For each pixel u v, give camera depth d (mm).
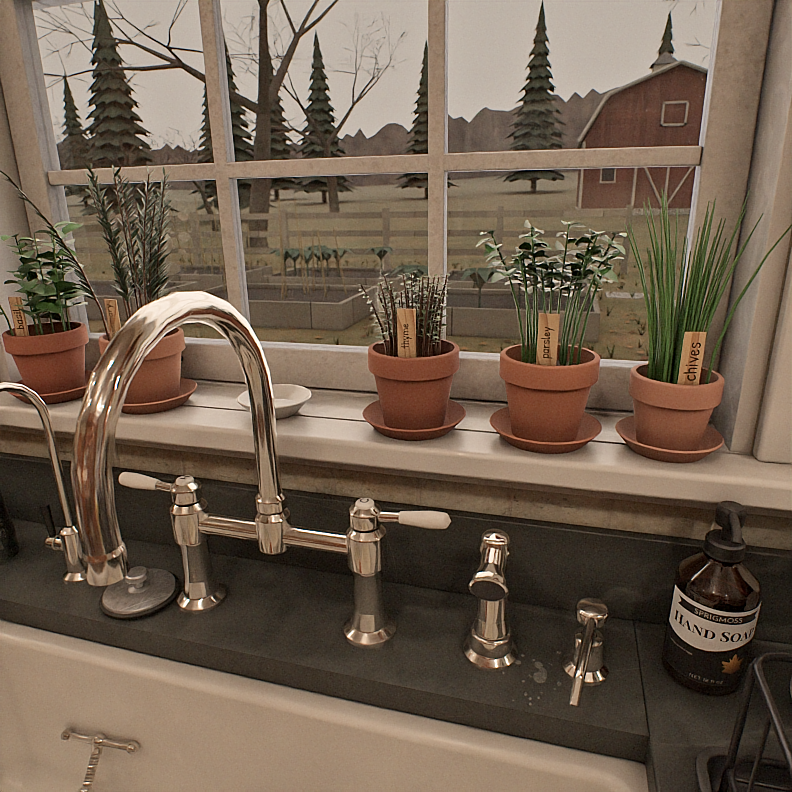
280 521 583
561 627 605
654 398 517
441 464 570
